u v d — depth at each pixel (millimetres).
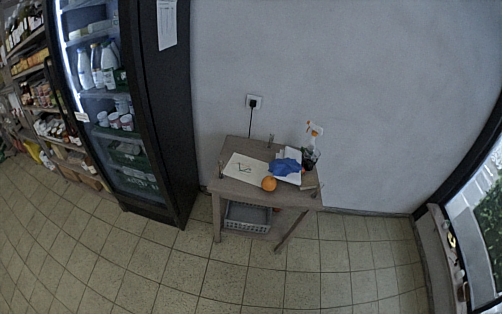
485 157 544
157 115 675
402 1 414
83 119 657
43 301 503
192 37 781
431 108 722
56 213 1136
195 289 1011
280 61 812
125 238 1187
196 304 932
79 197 1344
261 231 1136
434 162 973
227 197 844
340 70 774
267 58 814
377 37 599
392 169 1125
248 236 1131
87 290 777
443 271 735
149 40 478
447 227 865
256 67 855
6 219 773
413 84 681
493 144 445
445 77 554
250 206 1283
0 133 1050
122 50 420
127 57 436
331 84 836
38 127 878
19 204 994
